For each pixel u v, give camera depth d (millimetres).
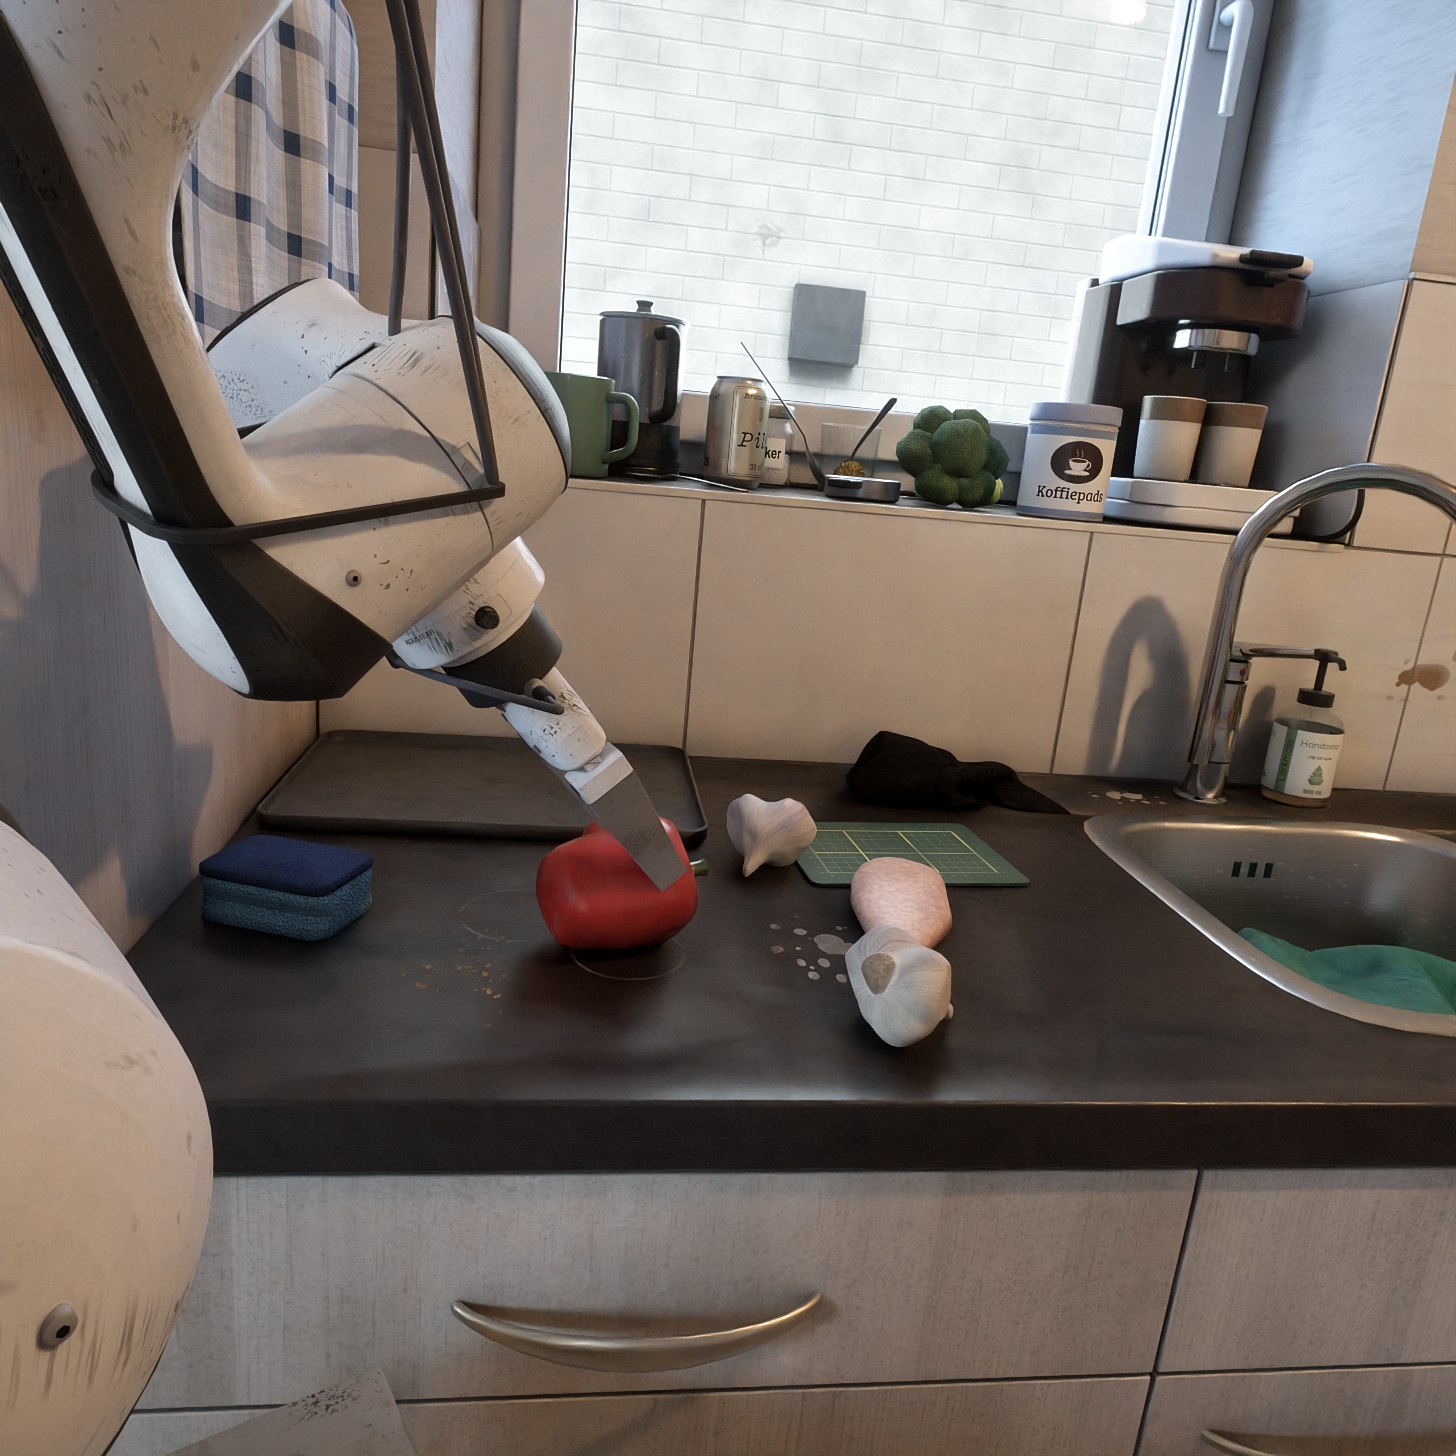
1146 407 1158
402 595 412
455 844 810
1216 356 1164
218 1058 519
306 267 693
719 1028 587
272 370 455
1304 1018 659
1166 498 1097
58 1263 110
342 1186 513
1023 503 1121
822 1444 592
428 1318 539
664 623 1050
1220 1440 620
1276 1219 591
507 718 618
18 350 464
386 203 924
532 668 563
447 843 810
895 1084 549
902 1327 578
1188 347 1136
